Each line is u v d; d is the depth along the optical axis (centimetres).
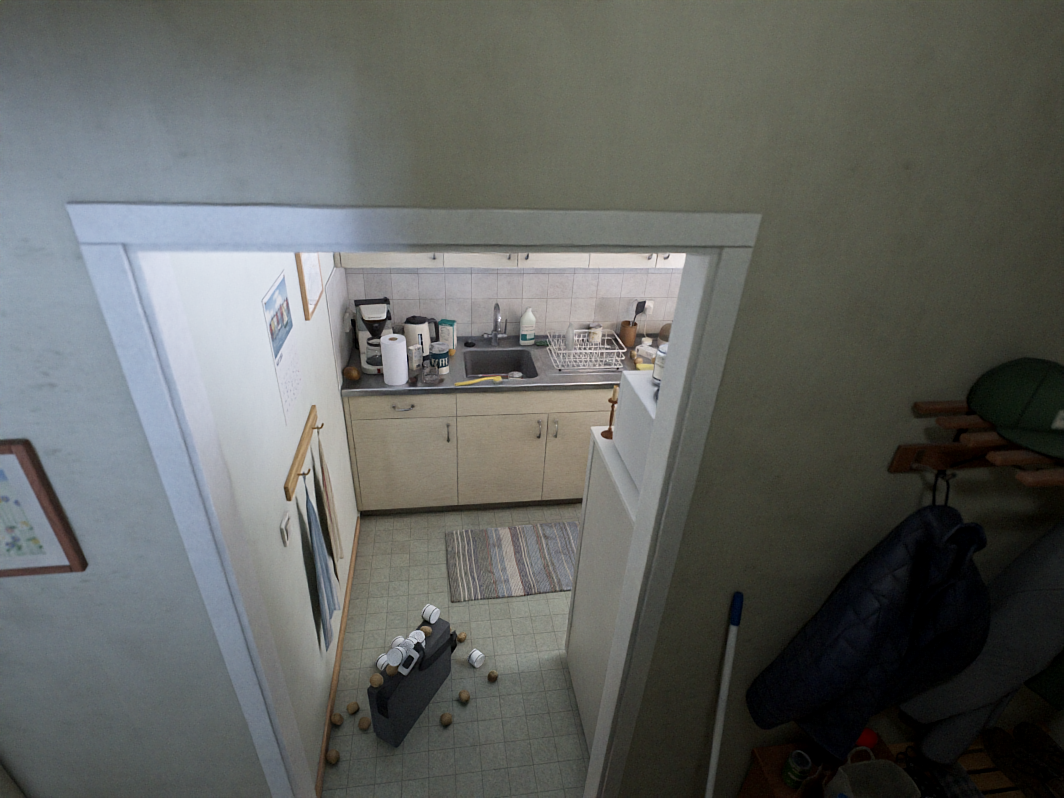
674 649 154.7
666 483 123.5
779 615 153.4
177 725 142.3
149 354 92.5
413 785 213.6
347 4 73.9
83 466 102.4
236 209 83.3
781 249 99.6
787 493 130.3
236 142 80.0
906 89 88.8
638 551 140.1
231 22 73.2
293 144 81.1
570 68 81.1
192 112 77.5
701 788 197.8
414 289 326.3
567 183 89.0
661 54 81.7
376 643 265.7
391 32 76.1
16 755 139.7
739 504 130.0
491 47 78.5
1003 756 189.1
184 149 79.6
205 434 107.8
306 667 198.9
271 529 164.3
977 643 135.9
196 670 133.2
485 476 329.5
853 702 144.6
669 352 117.0
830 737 152.7
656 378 170.0
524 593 294.0
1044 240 105.9
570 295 341.2
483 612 283.5
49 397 95.0
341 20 74.7
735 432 119.1
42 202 80.5
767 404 116.5
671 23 80.0
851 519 137.8
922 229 101.3
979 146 95.1
